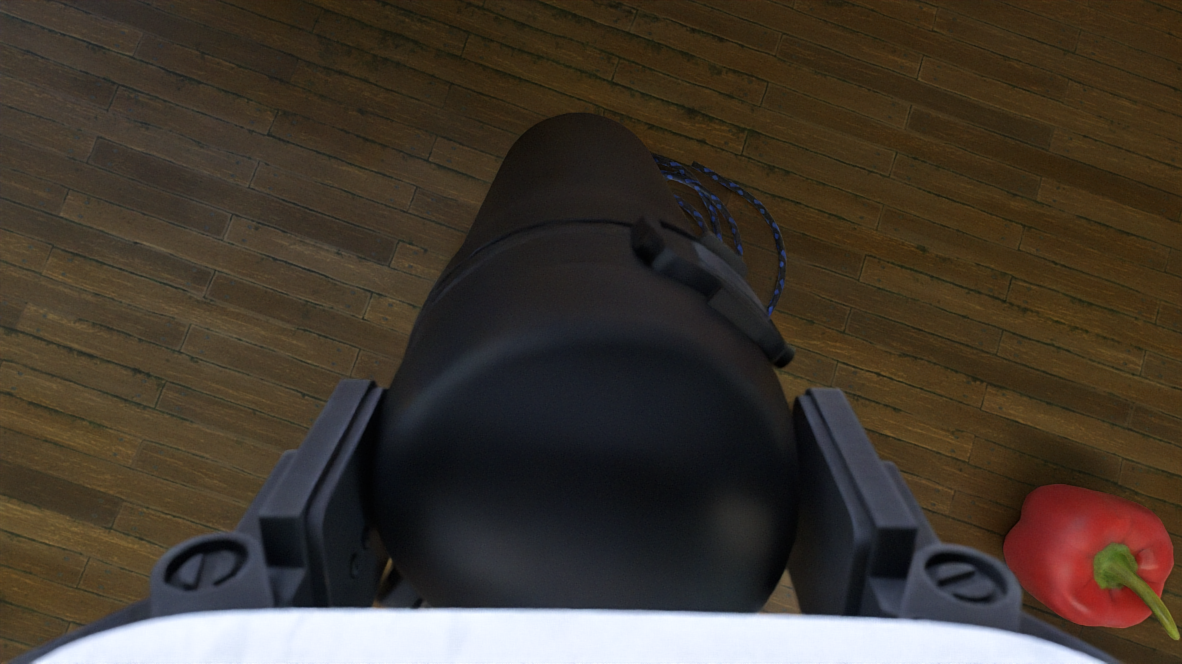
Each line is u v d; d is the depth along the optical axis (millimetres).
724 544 119
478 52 563
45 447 512
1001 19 593
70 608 502
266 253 537
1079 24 597
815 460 128
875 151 574
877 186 571
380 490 121
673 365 113
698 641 71
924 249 568
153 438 517
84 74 543
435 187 550
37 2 547
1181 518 557
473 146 555
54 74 542
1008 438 555
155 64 547
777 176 567
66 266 527
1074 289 572
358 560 124
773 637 72
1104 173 584
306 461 116
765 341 136
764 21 581
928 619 94
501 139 557
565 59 567
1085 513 482
